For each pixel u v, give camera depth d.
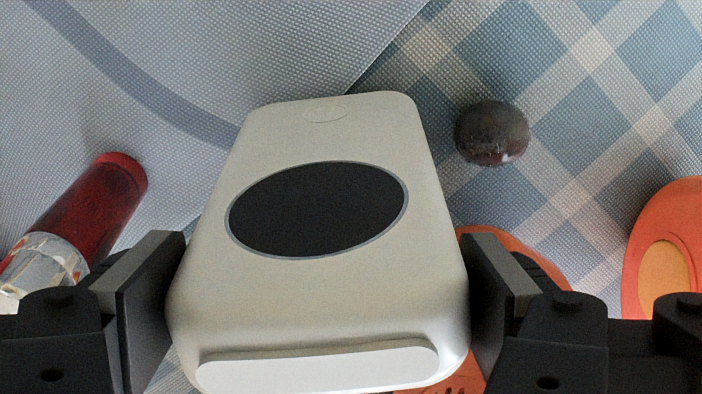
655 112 0.207
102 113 0.197
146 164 0.202
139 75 0.196
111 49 0.194
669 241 0.183
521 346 0.056
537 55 0.201
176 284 0.096
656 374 0.065
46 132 0.198
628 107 0.206
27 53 0.192
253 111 0.185
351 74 0.198
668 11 0.200
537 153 0.208
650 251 0.191
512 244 0.167
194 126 0.198
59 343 0.052
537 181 0.210
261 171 0.140
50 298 0.069
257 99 0.198
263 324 0.088
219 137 0.199
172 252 0.106
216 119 0.199
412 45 0.198
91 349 0.052
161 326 0.095
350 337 0.088
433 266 0.096
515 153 0.183
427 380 0.091
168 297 0.094
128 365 0.078
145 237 0.106
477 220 0.212
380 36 0.196
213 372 0.086
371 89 0.200
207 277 0.097
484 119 0.184
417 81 0.201
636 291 0.195
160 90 0.197
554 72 0.202
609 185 0.212
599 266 0.219
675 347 0.065
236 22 0.194
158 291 0.095
